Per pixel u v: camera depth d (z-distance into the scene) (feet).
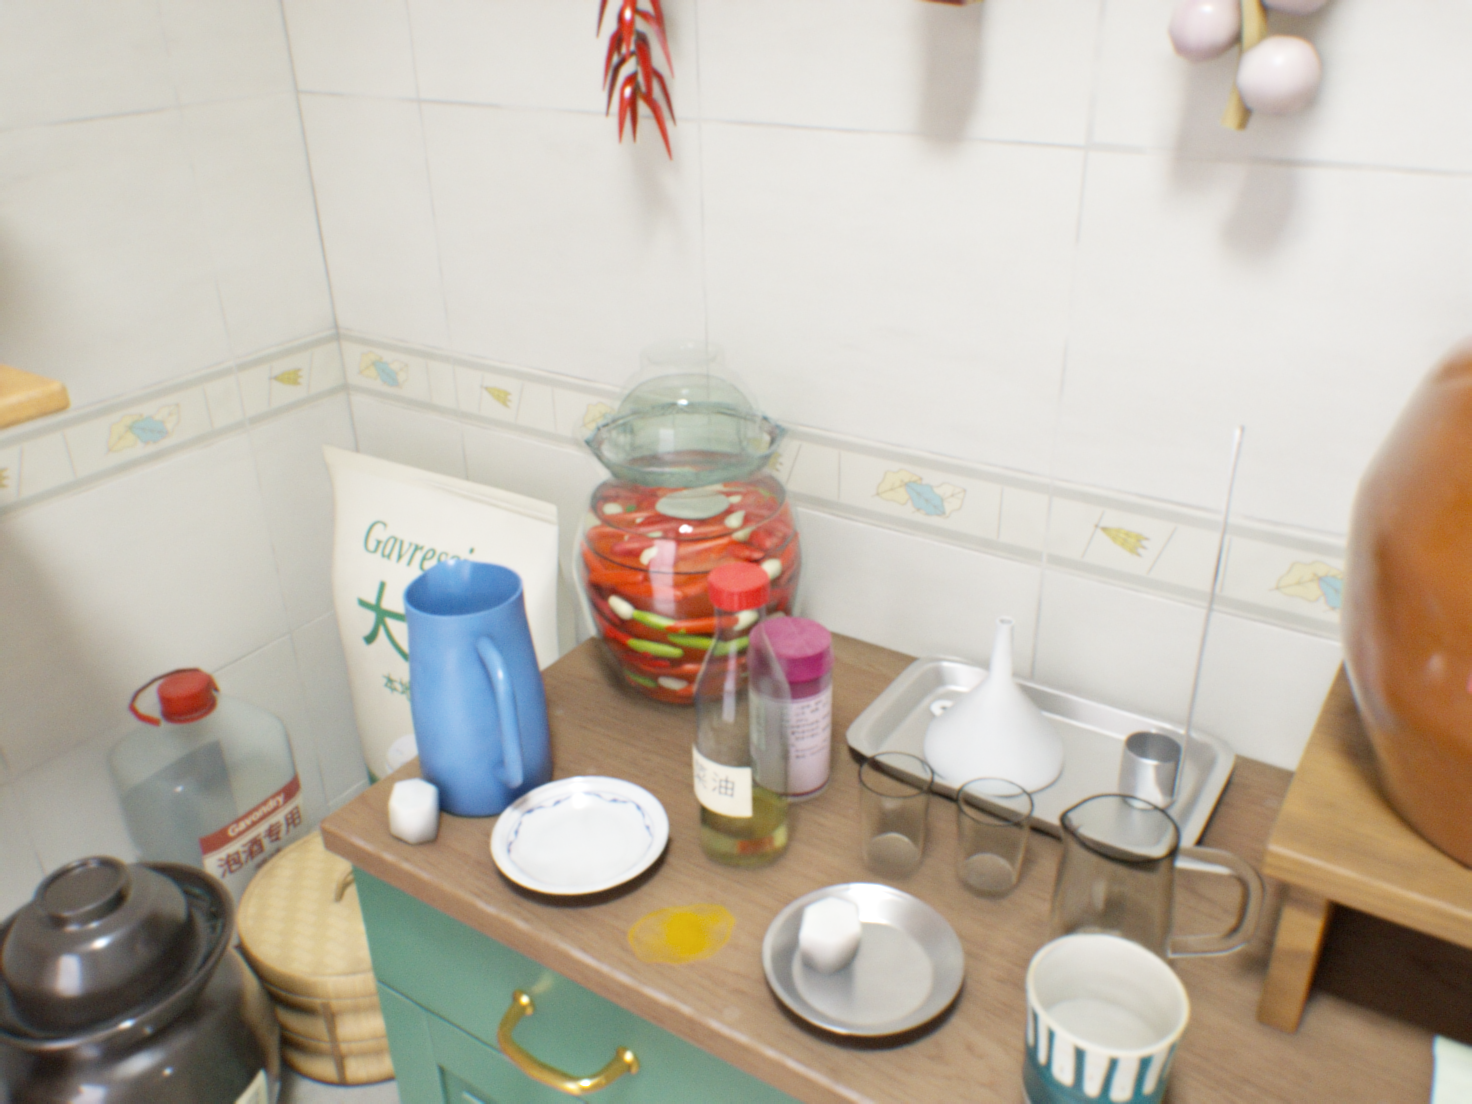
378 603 4.280
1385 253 2.591
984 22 2.862
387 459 4.739
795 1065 2.361
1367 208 2.577
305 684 4.877
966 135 2.989
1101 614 3.293
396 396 4.563
